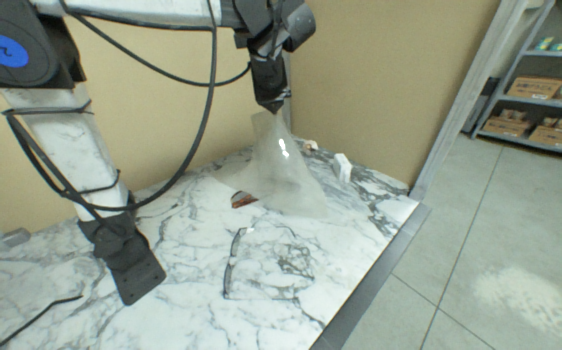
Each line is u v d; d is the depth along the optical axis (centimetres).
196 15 24.7
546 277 104.0
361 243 42.6
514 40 209.3
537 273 105.8
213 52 23.8
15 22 17.7
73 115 23.8
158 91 52.2
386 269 38.1
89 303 34.3
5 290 36.4
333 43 57.9
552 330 85.9
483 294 98.1
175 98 55.6
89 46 41.0
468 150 213.8
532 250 116.7
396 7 43.8
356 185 58.7
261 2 26.4
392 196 54.4
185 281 36.9
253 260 40.0
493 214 139.9
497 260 112.2
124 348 29.2
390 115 54.1
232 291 35.3
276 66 33.9
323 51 61.4
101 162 28.1
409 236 44.1
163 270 37.7
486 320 89.4
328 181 60.6
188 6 24.0
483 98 223.4
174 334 30.4
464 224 133.4
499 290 99.4
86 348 29.3
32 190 44.2
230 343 29.3
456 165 191.0
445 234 127.3
